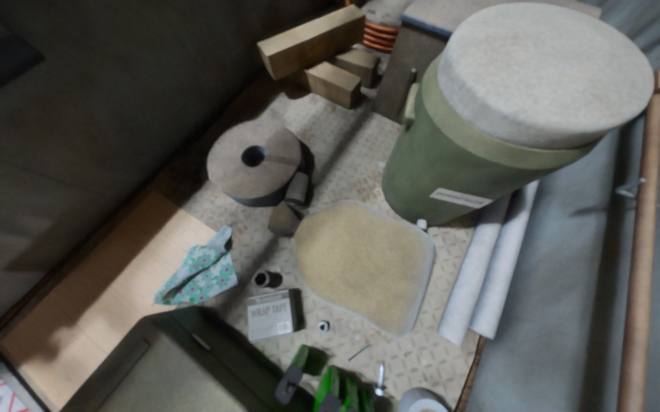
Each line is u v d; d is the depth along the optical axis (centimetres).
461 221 62.0
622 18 67.6
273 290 56.1
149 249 60.8
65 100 46.1
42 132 45.5
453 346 50.5
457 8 49.0
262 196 58.1
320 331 50.8
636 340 25.2
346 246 47.0
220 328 52.0
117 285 57.3
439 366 49.1
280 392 38.1
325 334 52.0
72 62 44.3
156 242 61.5
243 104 81.3
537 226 54.5
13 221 48.3
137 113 58.6
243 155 64.3
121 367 37.6
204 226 63.0
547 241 49.1
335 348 50.9
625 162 41.9
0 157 42.4
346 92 72.0
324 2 101.5
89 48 45.4
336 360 50.0
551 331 38.1
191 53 62.8
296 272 57.7
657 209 33.1
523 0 49.6
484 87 24.0
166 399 36.0
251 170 61.1
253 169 61.2
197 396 36.0
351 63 76.4
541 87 22.8
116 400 36.1
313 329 52.5
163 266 58.9
